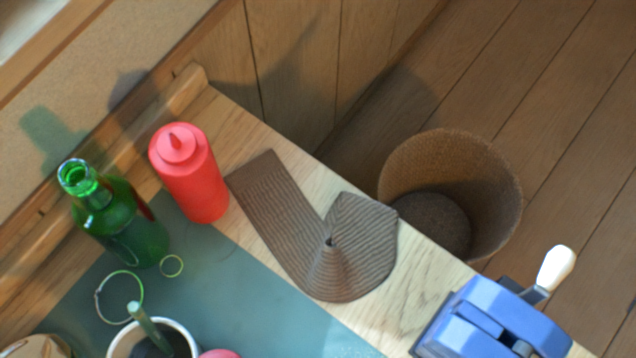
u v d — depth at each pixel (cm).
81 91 64.1
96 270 73.7
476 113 163.8
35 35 52.7
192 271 73.8
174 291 73.1
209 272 73.8
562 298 148.9
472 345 57.9
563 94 165.9
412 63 168.2
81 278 73.4
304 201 76.3
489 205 138.0
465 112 163.9
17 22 52.9
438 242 148.9
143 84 71.8
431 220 150.6
